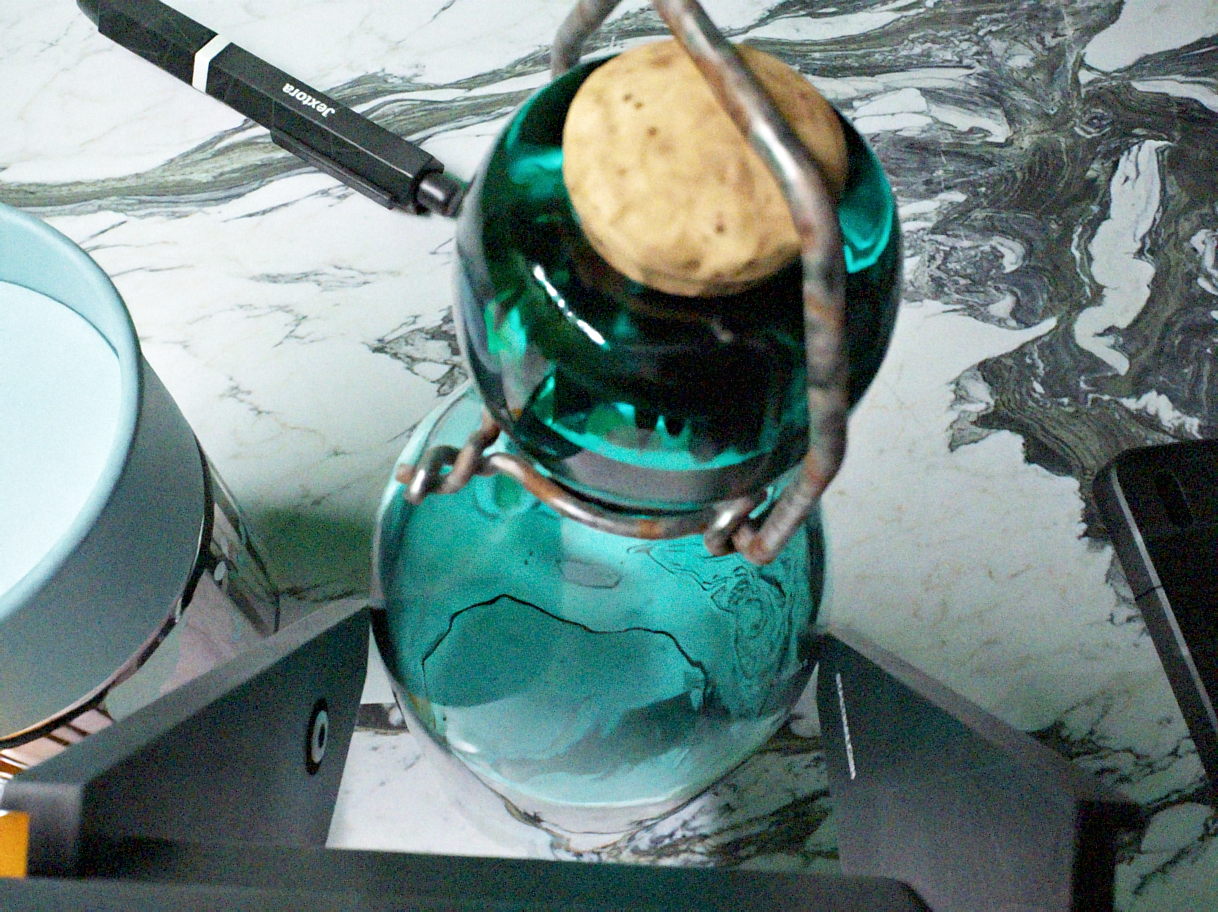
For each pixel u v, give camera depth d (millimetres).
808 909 61
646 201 59
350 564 245
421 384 268
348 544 248
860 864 114
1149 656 253
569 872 64
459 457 85
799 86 63
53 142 291
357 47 317
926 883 94
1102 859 67
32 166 287
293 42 316
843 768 124
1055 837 70
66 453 149
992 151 321
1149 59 346
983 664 248
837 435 62
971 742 85
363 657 135
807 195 54
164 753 70
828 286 56
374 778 225
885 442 273
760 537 77
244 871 61
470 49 321
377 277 281
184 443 163
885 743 108
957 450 274
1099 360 290
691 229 59
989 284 299
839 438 62
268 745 94
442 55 319
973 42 342
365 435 260
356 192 293
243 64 288
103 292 143
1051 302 298
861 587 254
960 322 292
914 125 323
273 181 292
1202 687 240
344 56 315
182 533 159
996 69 337
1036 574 260
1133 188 320
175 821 73
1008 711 244
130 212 283
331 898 50
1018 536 264
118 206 284
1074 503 270
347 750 129
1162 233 313
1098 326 295
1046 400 283
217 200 288
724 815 228
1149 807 237
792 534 75
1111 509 264
